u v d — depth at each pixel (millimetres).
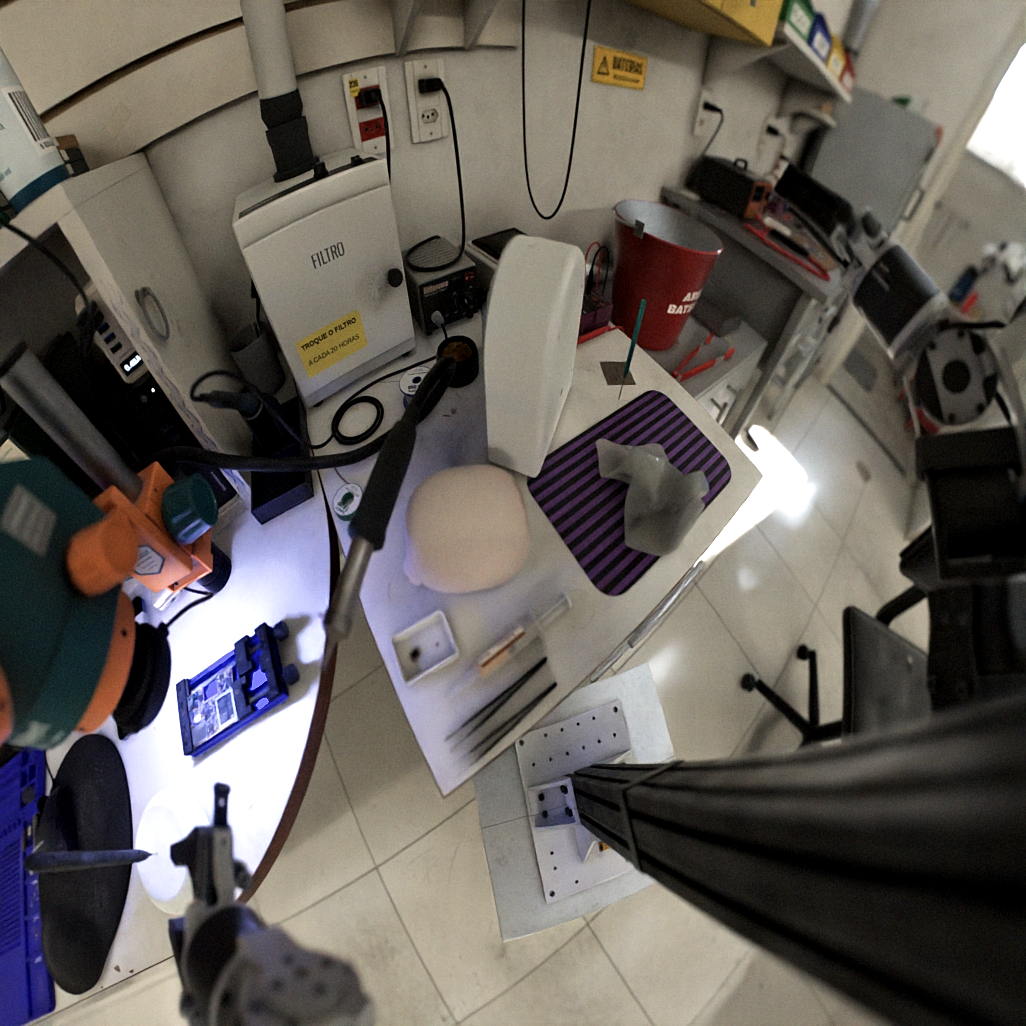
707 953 626
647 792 207
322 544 385
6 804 180
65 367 243
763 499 1331
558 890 424
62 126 153
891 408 1737
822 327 1116
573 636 337
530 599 355
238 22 218
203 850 137
